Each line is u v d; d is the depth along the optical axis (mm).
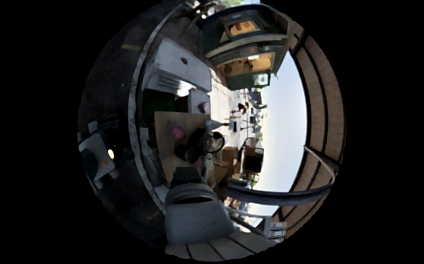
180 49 541
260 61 2322
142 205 471
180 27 835
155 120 287
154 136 852
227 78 3000
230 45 1290
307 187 1117
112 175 190
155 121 287
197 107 919
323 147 929
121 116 489
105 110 311
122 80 423
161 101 900
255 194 1029
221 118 2613
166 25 557
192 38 1240
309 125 1899
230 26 1263
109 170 166
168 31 670
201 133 440
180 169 95
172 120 363
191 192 61
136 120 651
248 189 1144
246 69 2746
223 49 1451
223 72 2944
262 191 1017
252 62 2432
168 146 340
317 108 1335
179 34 898
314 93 1338
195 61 754
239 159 5648
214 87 2222
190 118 471
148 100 742
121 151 471
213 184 653
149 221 399
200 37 1499
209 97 1132
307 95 1786
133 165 567
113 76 304
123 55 298
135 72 536
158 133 299
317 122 1414
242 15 720
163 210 705
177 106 1084
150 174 732
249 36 949
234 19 919
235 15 817
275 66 1741
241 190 1176
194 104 874
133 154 538
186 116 443
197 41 1416
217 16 915
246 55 1478
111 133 385
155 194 706
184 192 60
